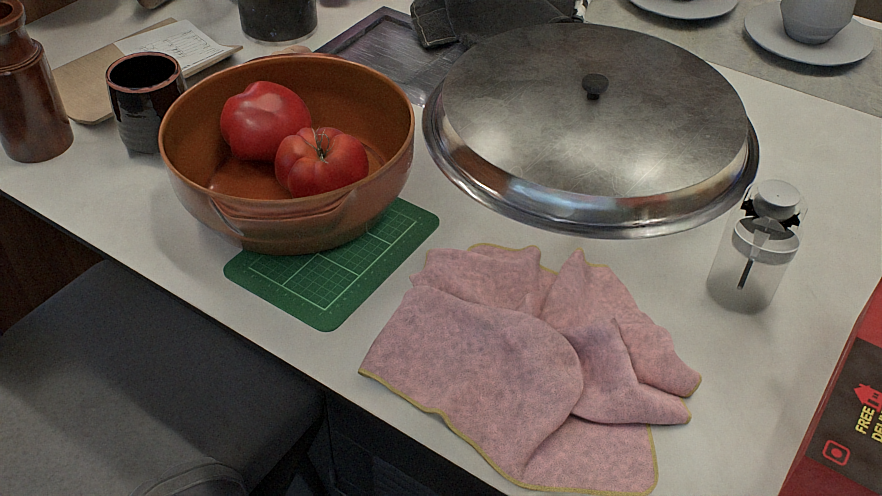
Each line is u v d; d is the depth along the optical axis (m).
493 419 0.633
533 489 0.593
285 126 0.810
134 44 1.015
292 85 0.874
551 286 0.739
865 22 1.111
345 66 0.851
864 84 0.996
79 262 1.305
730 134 0.855
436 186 0.841
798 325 0.715
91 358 1.002
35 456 0.903
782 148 0.901
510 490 0.594
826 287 0.749
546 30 1.003
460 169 0.850
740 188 0.842
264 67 0.853
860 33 1.048
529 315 0.664
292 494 1.378
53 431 0.927
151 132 0.831
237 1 1.024
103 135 0.890
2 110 0.804
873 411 0.576
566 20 1.028
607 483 0.597
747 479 0.605
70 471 0.890
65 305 1.064
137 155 0.866
